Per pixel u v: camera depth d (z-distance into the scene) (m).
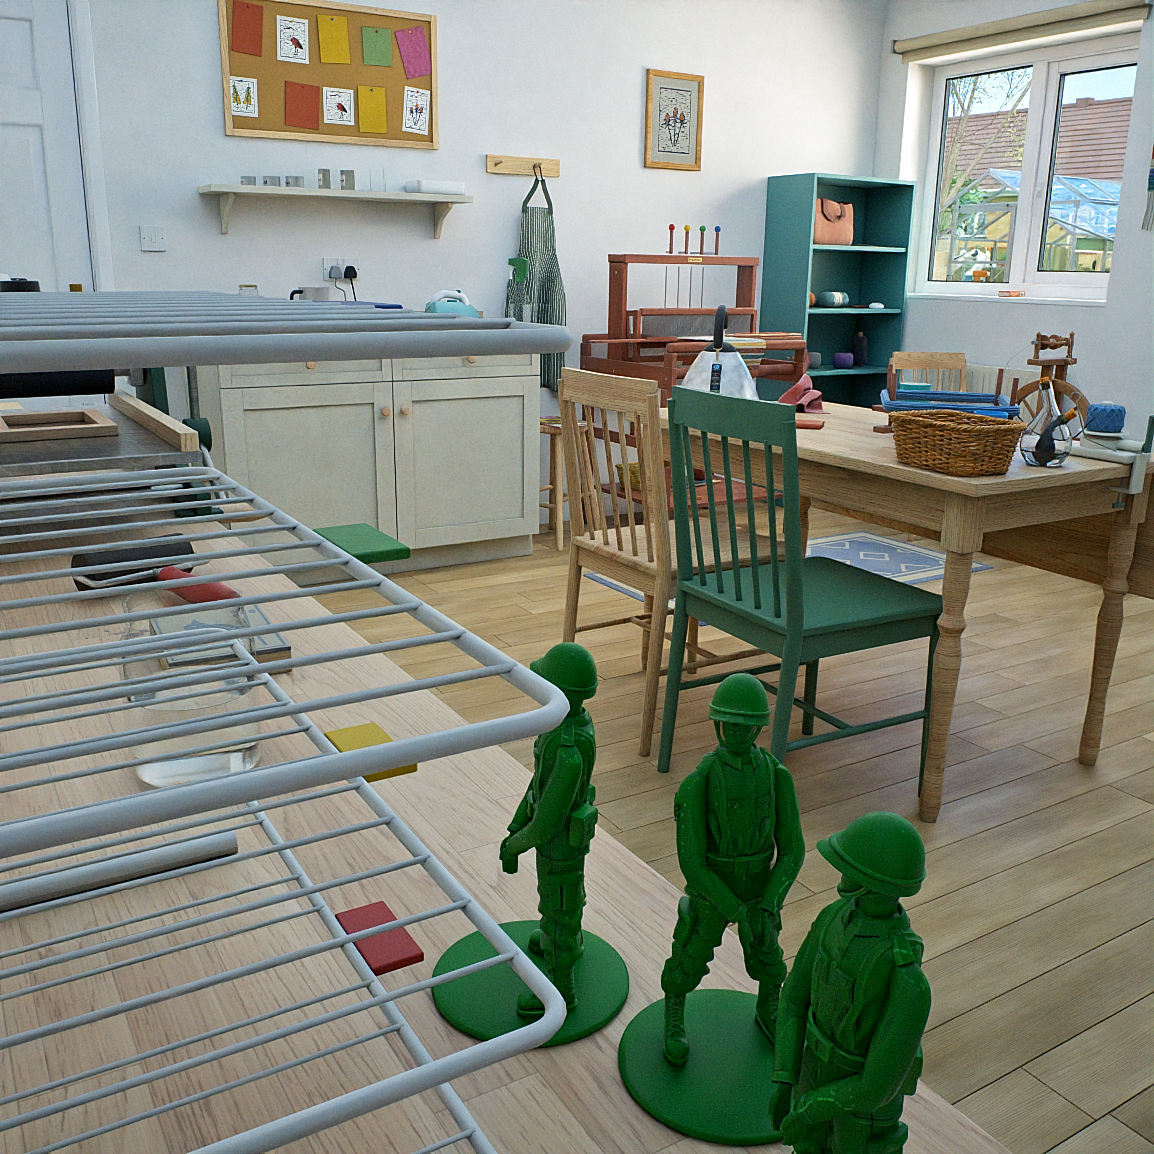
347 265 4.187
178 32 3.691
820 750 2.626
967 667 3.197
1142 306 4.347
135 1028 0.418
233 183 3.907
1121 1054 1.599
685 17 4.684
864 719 2.813
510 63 4.330
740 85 4.914
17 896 0.491
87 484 0.456
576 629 2.845
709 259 4.613
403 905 0.504
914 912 1.959
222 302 0.317
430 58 4.146
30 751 0.370
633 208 4.786
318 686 0.766
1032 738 2.709
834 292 5.350
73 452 1.093
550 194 4.563
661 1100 0.382
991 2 4.735
